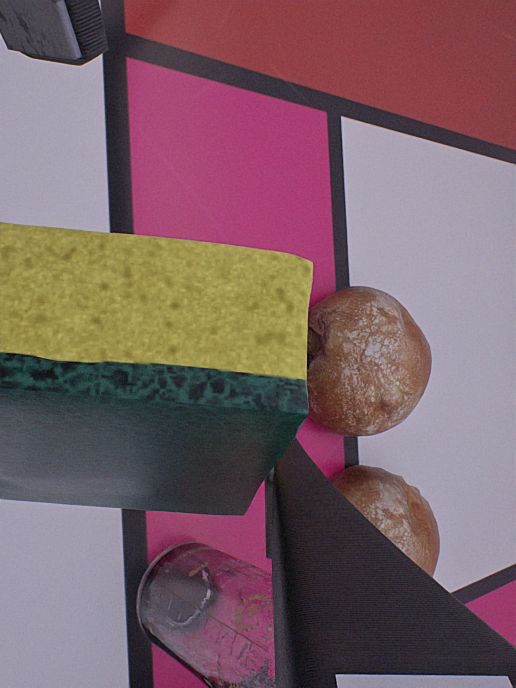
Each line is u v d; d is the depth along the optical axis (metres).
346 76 0.438
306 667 0.064
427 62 0.497
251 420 0.074
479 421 0.516
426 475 0.471
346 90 0.438
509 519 0.537
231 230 0.371
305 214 0.408
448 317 0.497
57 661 0.296
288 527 0.090
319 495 0.099
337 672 0.063
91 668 0.306
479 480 0.512
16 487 0.121
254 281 0.078
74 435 0.084
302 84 0.412
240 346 0.074
